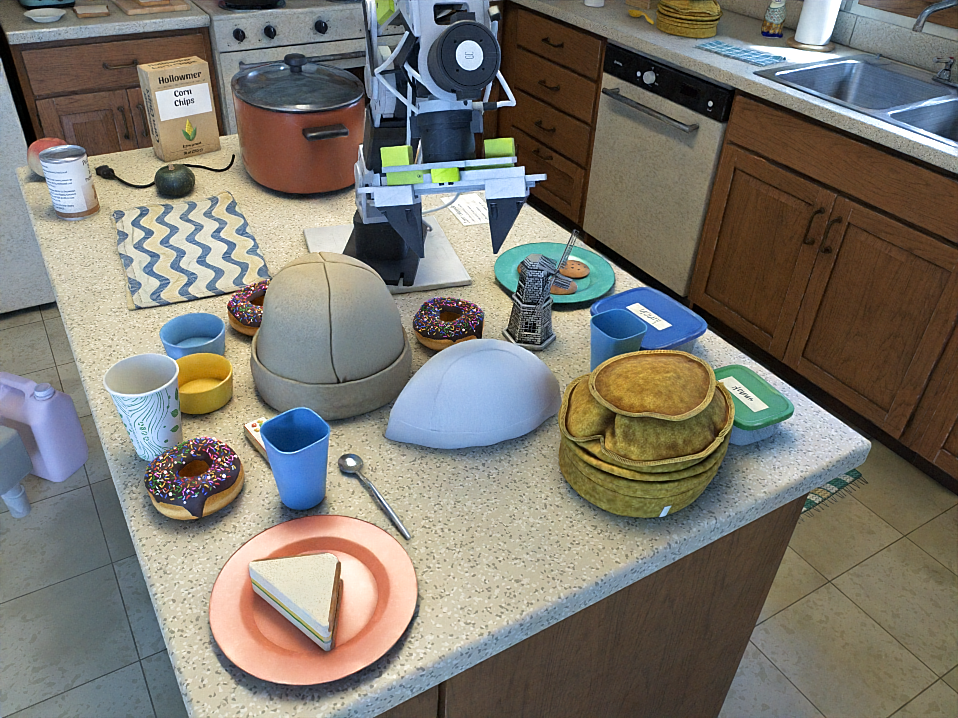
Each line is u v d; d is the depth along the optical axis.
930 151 1.907
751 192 2.451
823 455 0.983
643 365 0.893
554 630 0.883
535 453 0.965
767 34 2.713
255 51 2.772
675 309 1.153
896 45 2.519
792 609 1.897
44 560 1.924
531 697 0.945
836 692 1.724
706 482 0.896
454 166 0.814
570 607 0.807
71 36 2.483
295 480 0.834
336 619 0.743
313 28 2.839
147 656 1.727
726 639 1.198
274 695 0.697
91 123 2.673
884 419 2.262
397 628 0.741
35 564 1.913
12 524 2.011
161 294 1.214
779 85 2.263
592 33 2.905
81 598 1.840
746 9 2.965
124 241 1.345
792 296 2.423
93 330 1.138
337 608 0.753
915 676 1.764
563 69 3.078
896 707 1.701
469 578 0.809
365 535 0.832
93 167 1.602
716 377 1.033
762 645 1.813
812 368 2.434
